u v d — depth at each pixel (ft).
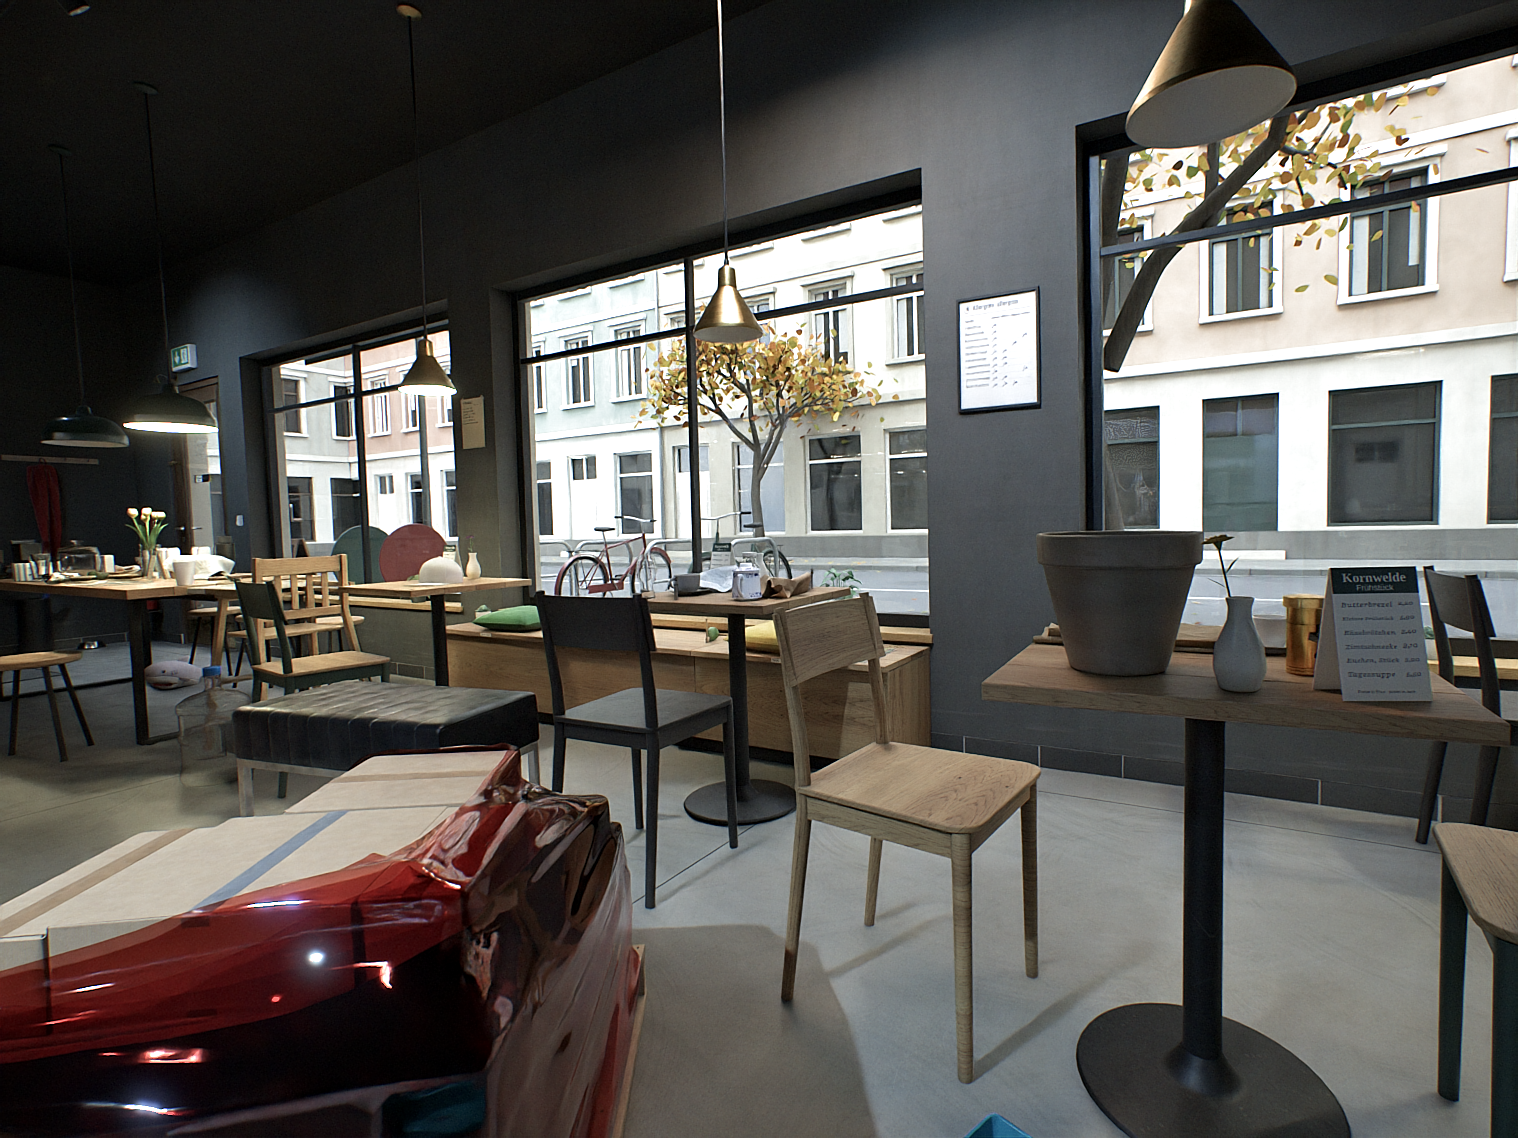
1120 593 3.550
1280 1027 4.645
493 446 14.580
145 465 22.821
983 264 9.580
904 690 9.477
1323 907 6.024
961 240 9.705
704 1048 4.591
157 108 13.338
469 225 14.581
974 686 9.970
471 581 11.444
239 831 3.128
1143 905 6.132
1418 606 3.107
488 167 14.209
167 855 2.970
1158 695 3.284
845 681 9.332
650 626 6.235
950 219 9.761
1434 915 5.877
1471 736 2.776
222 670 17.808
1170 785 8.818
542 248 13.594
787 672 4.823
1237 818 7.811
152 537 13.726
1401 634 3.098
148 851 3.005
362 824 3.167
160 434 22.164
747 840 7.633
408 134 14.329
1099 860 6.960
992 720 9.872
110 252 19.992
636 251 12.768
